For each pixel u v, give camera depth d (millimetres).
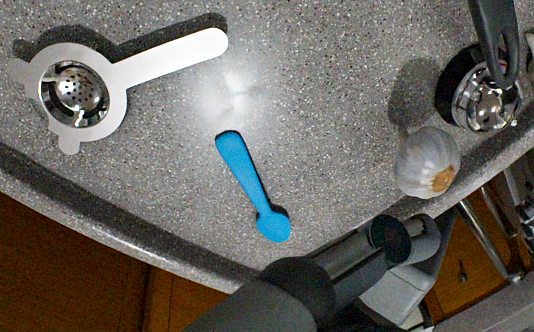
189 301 1311
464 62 223
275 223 339
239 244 365
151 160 273
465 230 1037
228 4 194
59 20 184
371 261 84
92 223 281
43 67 189
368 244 89
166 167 279
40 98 204
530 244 539
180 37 205
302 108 252
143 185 291
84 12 184
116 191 294
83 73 209
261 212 314
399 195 334
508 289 803
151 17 194
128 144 259
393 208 341
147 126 250
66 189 277
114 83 206
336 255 85
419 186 218
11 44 188
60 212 265
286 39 213
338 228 362
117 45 203
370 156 292
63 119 220
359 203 336
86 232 286
